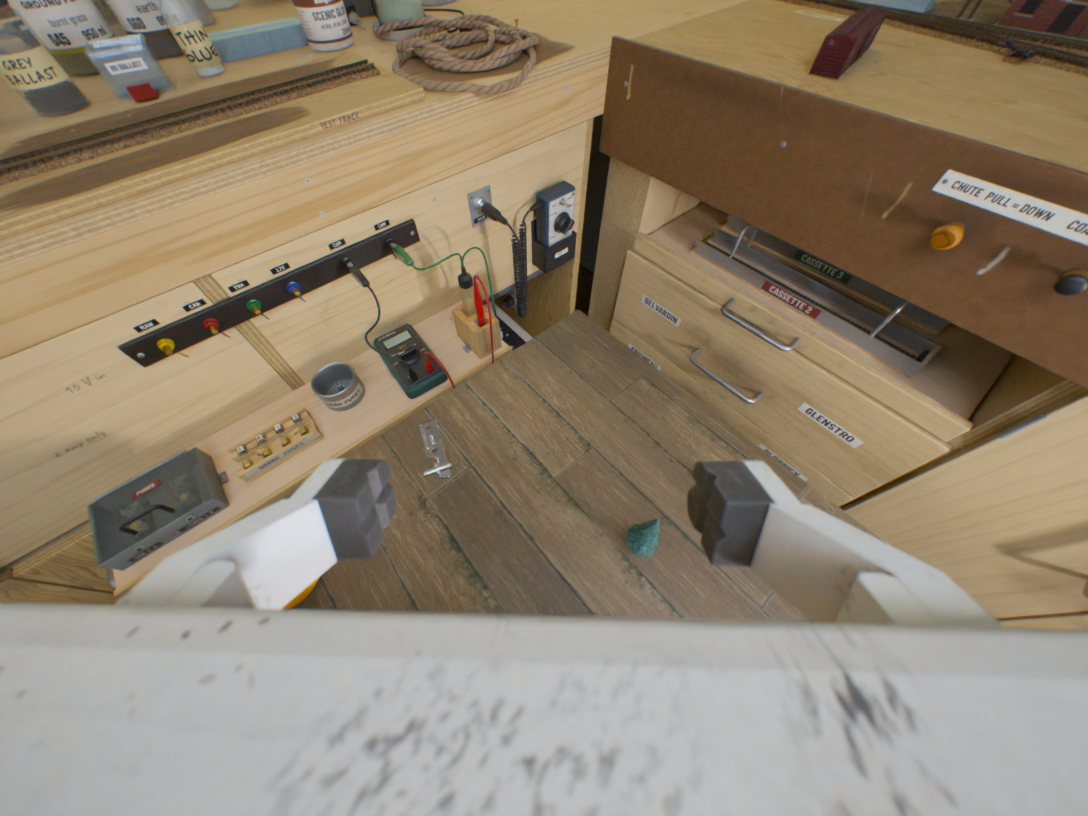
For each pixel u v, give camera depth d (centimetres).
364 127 44.0
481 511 40.8
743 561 8.3
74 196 34.3
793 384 65.8
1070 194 33.2
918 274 43.9
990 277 39.6
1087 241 33.8
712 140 53.4
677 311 77.3
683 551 38.0
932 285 43.5
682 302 75.1
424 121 47.6
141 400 47.4
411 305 64.7
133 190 36.2
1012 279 38.5
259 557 7.3
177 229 39.3
